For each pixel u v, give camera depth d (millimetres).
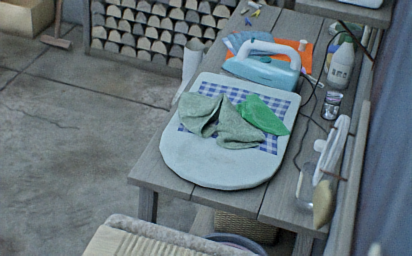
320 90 2149
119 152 3034
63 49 3793
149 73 3670
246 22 2503
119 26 3578
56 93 3397
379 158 861
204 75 2090
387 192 660
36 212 2651
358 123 1163
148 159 1745
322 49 2401
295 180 1736
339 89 2160
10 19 3813
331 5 1301
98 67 3665
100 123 3213
